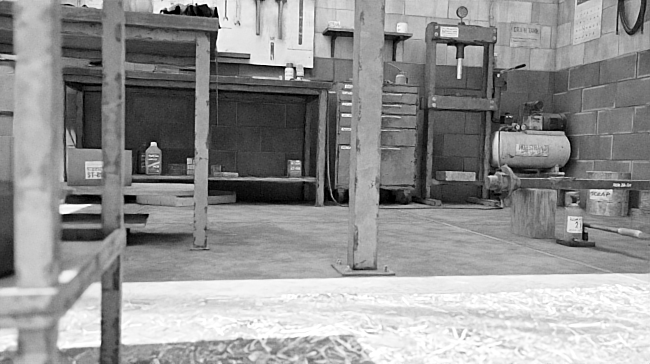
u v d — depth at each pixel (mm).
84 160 2293
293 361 1022
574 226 2507
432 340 1162
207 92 2126
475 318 1317
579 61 4854
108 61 911
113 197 923
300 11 4652
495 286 1657
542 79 5178
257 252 2122
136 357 1025
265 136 4683
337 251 2192
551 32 5171
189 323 1234
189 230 2682
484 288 1627
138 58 2617
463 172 4631
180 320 1255
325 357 1046
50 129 508
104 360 933
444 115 5001
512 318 1343
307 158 4680
